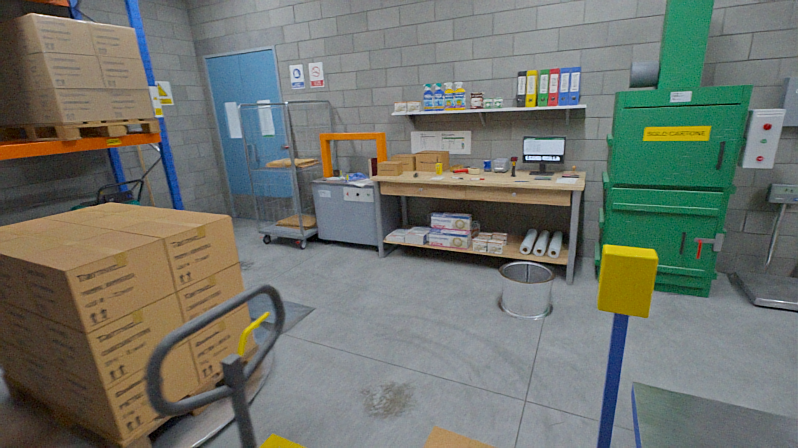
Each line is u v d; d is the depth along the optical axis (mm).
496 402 2114
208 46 5300
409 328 2852
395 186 3876
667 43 2821
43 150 3124
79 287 1511
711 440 1673
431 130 4257
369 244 4346
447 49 3931
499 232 4259
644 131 2898
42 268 1551
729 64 3032
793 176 3060
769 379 2180
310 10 4473
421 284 3534
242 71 5177
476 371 2364
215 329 2103
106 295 1599
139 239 1795
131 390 1725
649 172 2960
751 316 2786
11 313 1862
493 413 2041
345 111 4662
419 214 4631
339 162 4916
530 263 3147
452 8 3797
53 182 4124
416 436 1924
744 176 3193
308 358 2568
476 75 3882
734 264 3404
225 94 5430
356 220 4322
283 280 3763
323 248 4566
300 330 2898
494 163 3793
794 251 3193
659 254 3091
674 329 2680
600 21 3311
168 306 1848
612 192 3108
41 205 4049
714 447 1640
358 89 4505
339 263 4104
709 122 2715
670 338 2585
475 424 1978
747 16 2909
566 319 2865
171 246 1837
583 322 2816
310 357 2577
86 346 1586
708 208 2851
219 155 5836
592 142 3606
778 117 2574
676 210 2930
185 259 1906
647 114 2859
